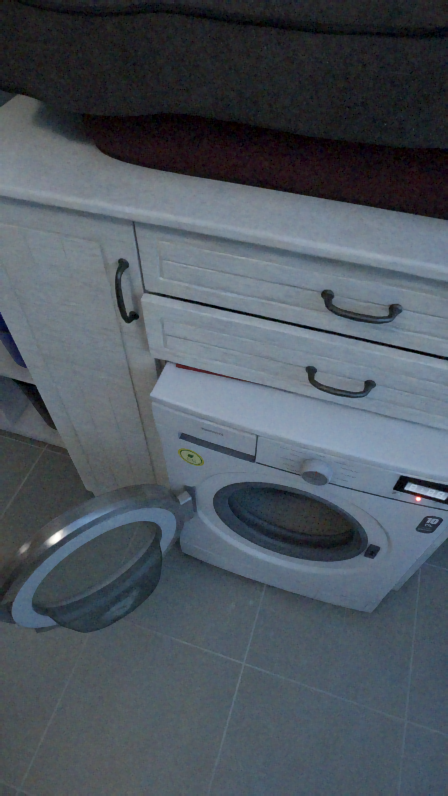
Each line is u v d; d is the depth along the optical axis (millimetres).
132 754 1267
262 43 514
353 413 879
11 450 1821
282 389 876
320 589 1397
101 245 780
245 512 1297
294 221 656
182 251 733
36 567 932
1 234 826
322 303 726
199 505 1240
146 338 917
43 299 925
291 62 519
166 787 1225
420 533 992
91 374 1073
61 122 836
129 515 1015
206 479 1115
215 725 1305
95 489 1597
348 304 712
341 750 1270
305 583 1394
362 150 615
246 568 1453
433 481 826
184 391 910
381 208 673
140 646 1422
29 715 1319
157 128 679
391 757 1260
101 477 1504
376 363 755
